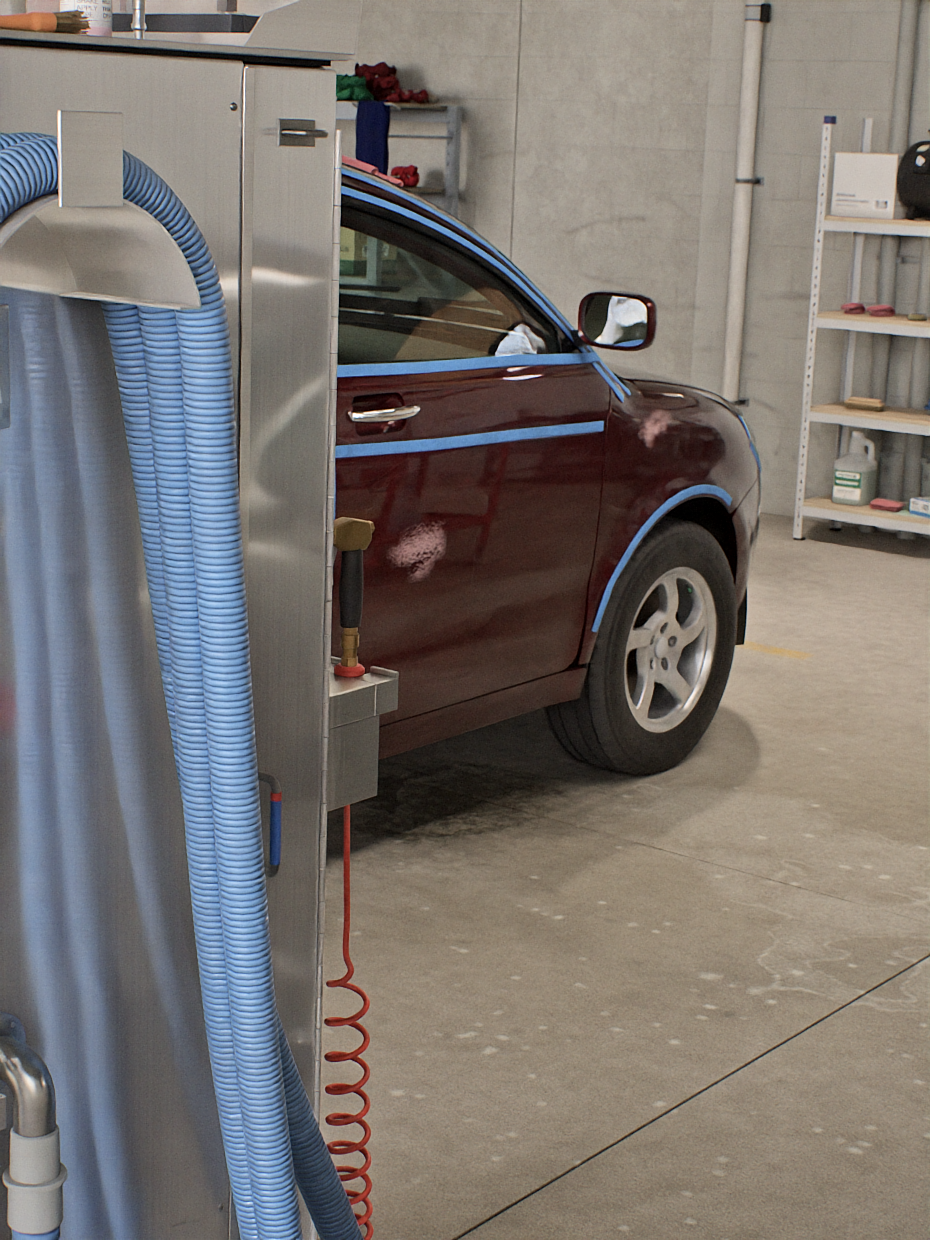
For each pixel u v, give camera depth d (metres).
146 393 2.116
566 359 5.254
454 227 5.071
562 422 5.241
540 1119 3.869
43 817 2.180
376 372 4.697
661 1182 3.656
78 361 2.114
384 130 10.162
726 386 10.008
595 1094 3.977
